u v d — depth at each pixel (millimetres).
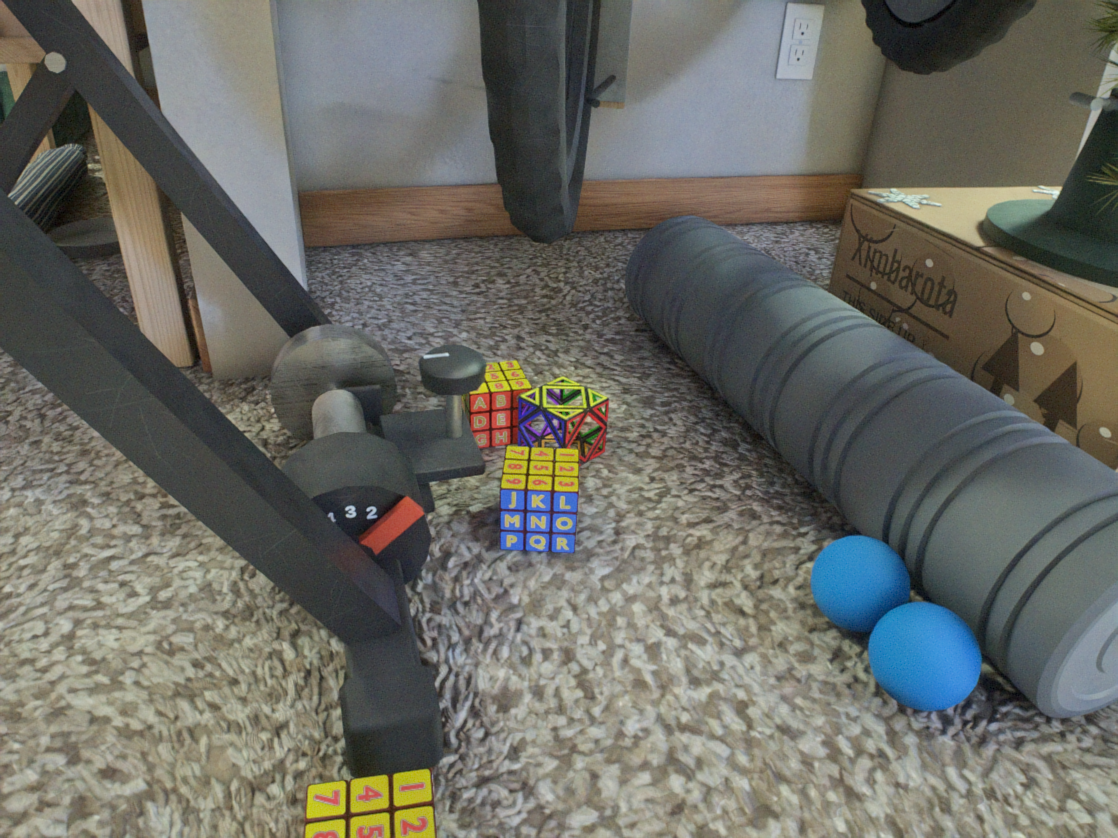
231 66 647
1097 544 404
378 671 411
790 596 544
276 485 388
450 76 1094
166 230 737
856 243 776
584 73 907
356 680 404
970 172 1148
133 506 599
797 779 417
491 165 1177
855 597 482
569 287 1049
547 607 525
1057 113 995
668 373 838
